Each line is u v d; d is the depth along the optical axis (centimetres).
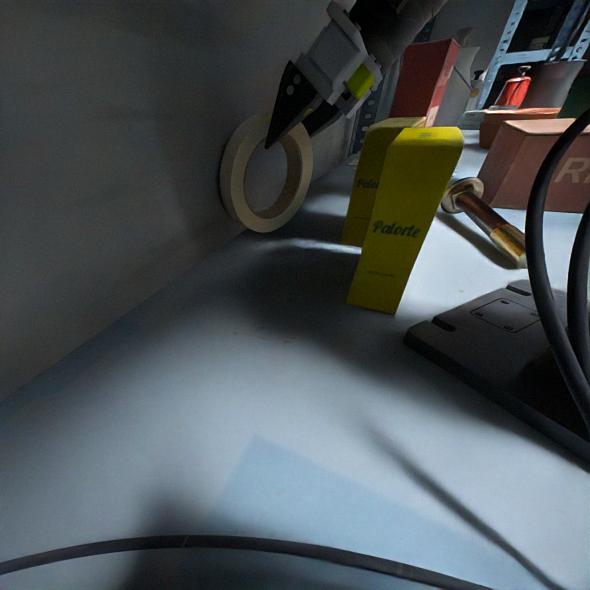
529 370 14.2
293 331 19.1
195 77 23.9
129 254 23.6
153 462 12.6
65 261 19.1
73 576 9.6
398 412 13.8
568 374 8.0
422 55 31.1
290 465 12.1
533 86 71.7
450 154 13.7
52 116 15.9
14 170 15.2
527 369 14.2
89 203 19.3
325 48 19.0
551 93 69.4
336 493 11.2
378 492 11.1
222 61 26.1
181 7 20.8
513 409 13.2
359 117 68.8
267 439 13.1
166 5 19.8
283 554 9.8
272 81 34.4
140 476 12.2
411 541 9.9
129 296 25.0
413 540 9.9
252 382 15.9
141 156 21.7
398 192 15.6
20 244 16.5
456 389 14.7
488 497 10.8
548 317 8.2
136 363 17.6
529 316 17.4
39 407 15.4
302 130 28.8
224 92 27.6
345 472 11.8
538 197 8.7
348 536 10.1
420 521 10.3
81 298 20.9
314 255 28.1
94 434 13.9
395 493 11.1
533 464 11.6
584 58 183.0
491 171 39.5
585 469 11.3
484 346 15.7
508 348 15.4
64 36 15.3
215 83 26.2
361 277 19.4
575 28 98.5
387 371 15.9
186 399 15.2
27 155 15.5
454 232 30.5
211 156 28.8
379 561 9.1
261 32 29.7
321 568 9.4
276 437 13.2
